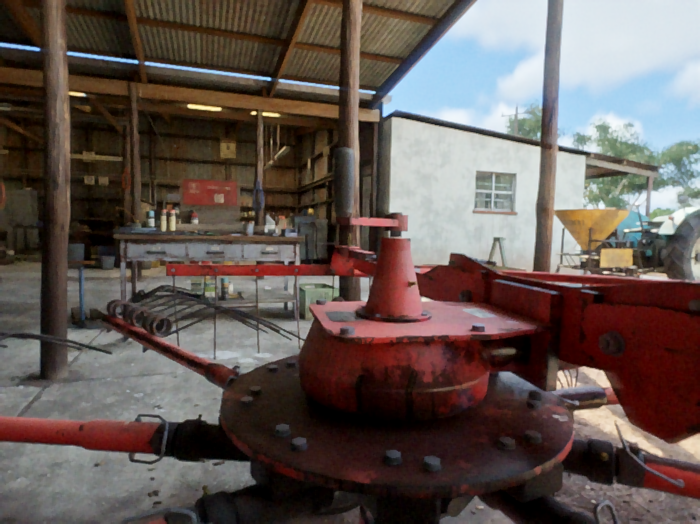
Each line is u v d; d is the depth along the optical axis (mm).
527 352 718
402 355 578
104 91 6540
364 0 5115
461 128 8273
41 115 7905
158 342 1204
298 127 14107
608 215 5780
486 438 563
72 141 11495
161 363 2817
